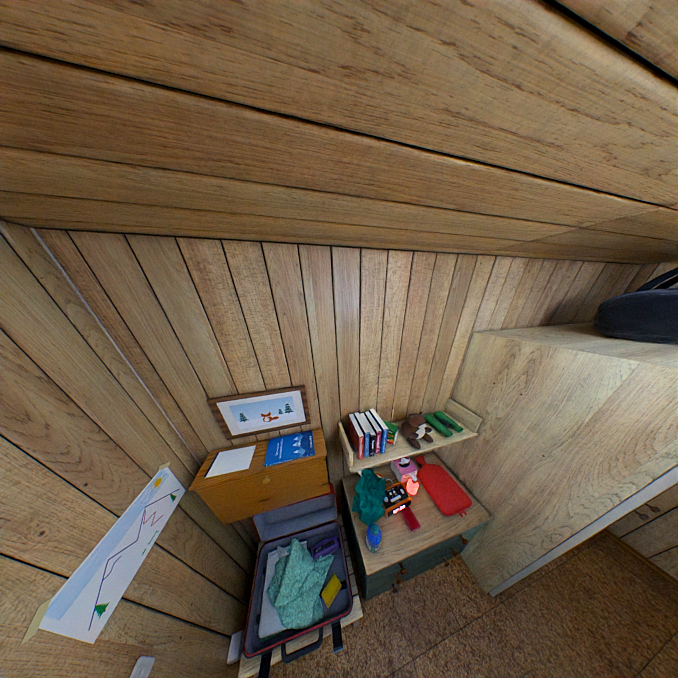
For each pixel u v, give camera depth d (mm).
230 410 618
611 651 796
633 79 125
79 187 225
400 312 645
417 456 1157
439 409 999
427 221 348
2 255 297
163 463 538
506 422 714
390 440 768
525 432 654
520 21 97
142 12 91
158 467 519
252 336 538
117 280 401
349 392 751
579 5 92
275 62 112
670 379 377
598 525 513
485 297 724
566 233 433
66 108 135
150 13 92
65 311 367
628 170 217
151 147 170
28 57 108
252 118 146
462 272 642
